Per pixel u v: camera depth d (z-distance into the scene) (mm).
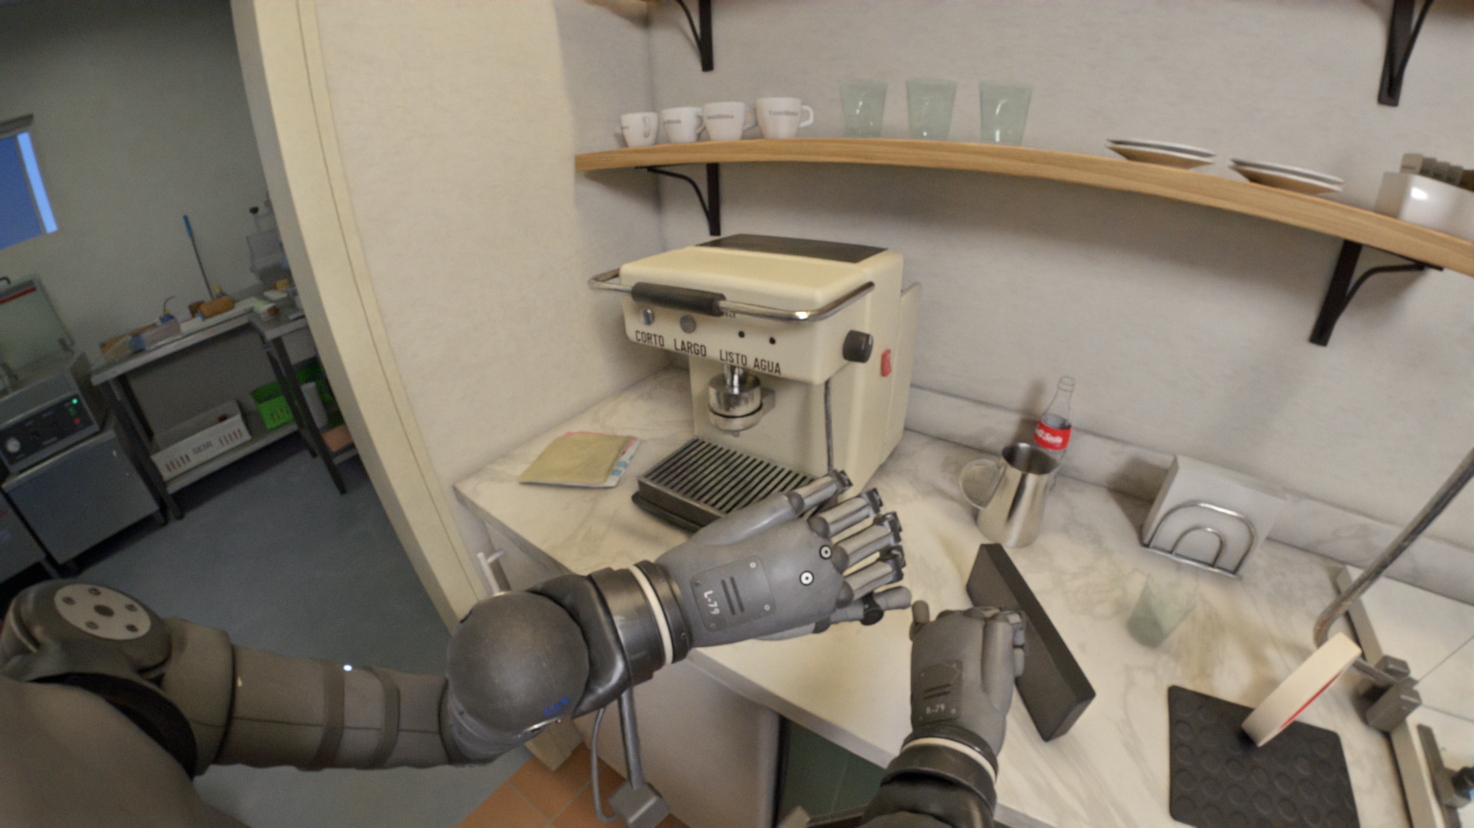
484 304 733
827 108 707
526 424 863
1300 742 306
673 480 661
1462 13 191
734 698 535
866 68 645
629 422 915
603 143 819
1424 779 210
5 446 1230
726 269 506
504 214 713
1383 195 278
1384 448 417
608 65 769
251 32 379
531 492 741
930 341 785
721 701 558
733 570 268
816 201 791
